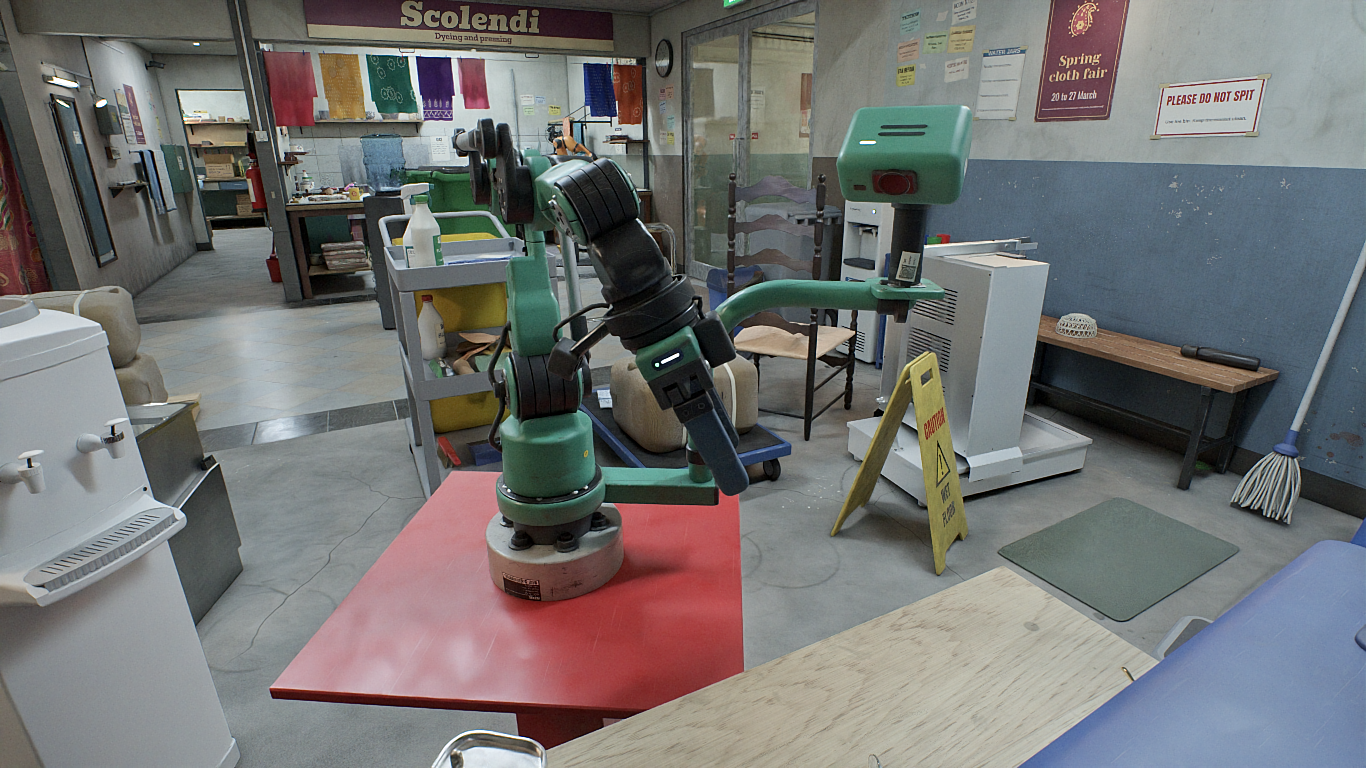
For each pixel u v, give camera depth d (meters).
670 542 0.746
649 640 0.597
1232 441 2.479
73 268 4.742
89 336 1.036
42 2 4.413
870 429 2.608
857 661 0.473
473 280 1.905
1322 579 0.268
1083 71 2.807
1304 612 0.249
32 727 0.996
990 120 3.253
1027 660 0.470
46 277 5.030
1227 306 2.470
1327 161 2.138
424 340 2.270
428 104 5.776
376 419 3.144
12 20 4.340
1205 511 2.271
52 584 0.926
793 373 3.724
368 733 1.437
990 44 3.182
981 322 2.132
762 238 4.220
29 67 4.504
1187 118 2.485
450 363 2.255
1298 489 2.143
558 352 0.413
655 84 6.456
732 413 2.441
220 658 1.652
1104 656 0.472
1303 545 2.064
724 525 0.778
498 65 8.283
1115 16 2.654
